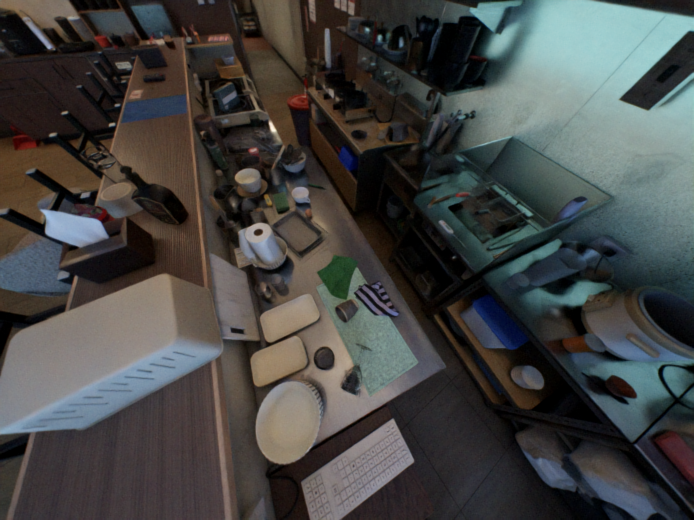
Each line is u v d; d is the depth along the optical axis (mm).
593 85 867
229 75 2189
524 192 1235
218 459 427
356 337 857
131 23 2574
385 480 625
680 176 757
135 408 470
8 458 582
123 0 2553
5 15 2156
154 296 456
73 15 2436
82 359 387
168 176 915
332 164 2274
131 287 467
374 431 693
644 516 736
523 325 914
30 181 2519
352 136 1683
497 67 1149
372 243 2104
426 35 1210
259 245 847
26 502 391
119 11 2478
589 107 897
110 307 441
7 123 2927
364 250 1100
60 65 2461
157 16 2573
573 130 965
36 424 363
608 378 774
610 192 927
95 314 433
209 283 652
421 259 1770
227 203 1157
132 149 1022
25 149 2877
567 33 882
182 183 891
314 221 1154
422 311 1729
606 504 1045
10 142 2963
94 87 2698
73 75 2556
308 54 3516
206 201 1045
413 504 610
